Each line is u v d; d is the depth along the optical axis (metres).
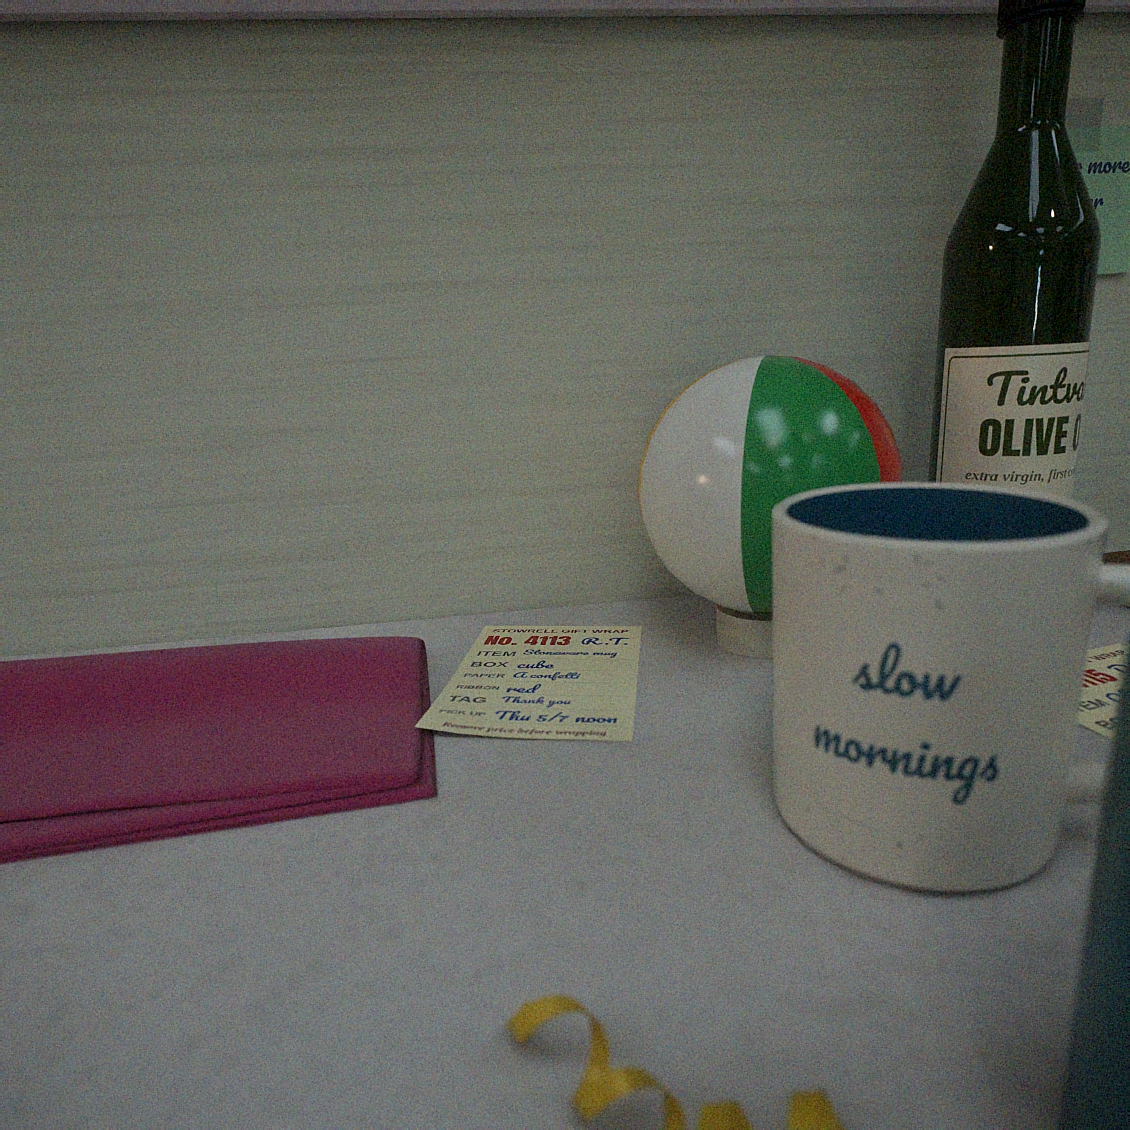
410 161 0.392
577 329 0.423
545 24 0.385
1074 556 0.184
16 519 0.412
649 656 0.378
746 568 0.327
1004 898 0.207
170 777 0.278
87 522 0.417
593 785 0.270
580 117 0.397
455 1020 0.178
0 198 0.374
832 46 0.403
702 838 0.238
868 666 0.198
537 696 0.339
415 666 0.349
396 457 0.428
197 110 0.375
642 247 0.417
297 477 0.424
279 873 0.233
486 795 0.267
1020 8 0.333
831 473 0.311
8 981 0.197
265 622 0.442
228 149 0.381
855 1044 0.167
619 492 0.449
